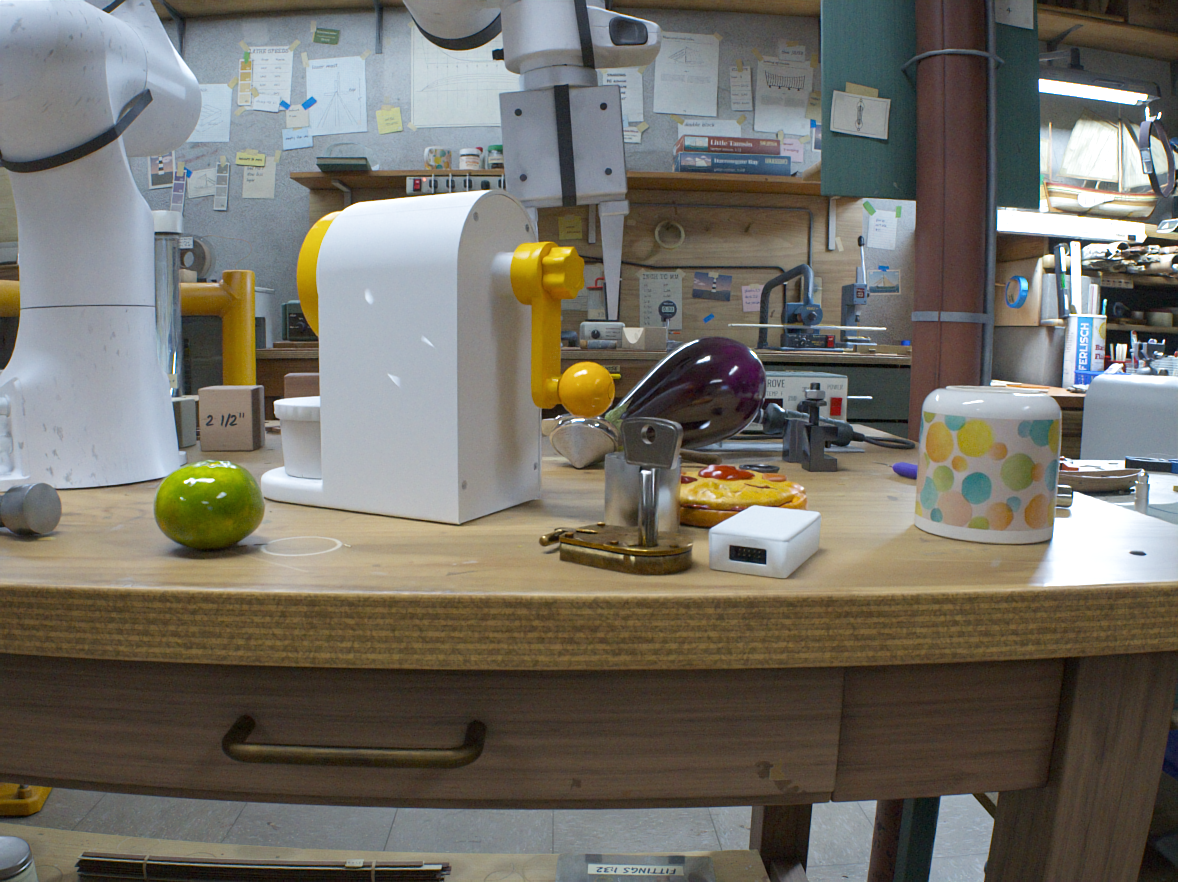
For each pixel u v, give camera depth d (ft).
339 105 9.123
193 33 8.945
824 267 9.452
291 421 1.946
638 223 9.326
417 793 1.454
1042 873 1.536
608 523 1.657
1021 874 1.613
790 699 1.451
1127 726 1.489
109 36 1.952
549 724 1.443
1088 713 1.481
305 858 3.679
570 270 1.735
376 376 1.781
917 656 1.330
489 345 1.793
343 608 1.290
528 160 2.315
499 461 1.862
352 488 1.844
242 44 8.983
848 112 3.667
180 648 1.291
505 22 2.252
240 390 2.781
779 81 9.233
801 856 3.863
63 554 1.447
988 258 3.600
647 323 9.473
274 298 9.016
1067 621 1.332
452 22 2.367
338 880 3.442
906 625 1.322
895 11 3.613
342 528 1.705
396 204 1.805
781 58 9.189
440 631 1.299
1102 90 7.317
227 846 3.726
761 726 1.456
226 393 2.778
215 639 1.291
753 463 2.654
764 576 1.394
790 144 9.329
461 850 5.008
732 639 1.316
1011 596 1.322
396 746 1.441
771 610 1.311
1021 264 8.782
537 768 1.454
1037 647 1.336
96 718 1.419
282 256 9.336
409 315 1.727
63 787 1.484
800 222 9.376
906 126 3.688
